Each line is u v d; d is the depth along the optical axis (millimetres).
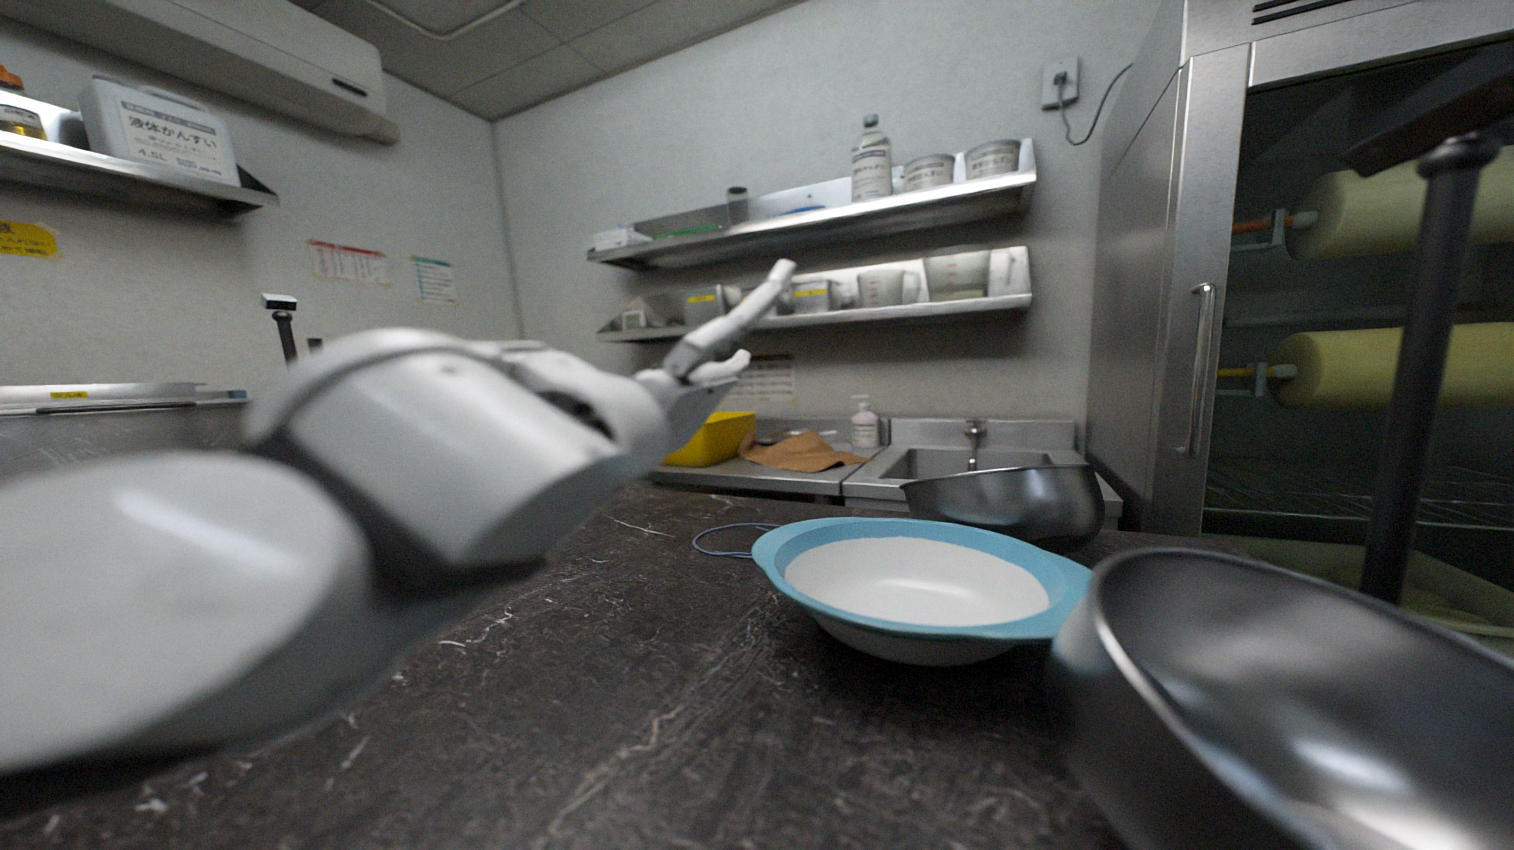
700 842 251
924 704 347
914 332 1458
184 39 1125
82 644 93
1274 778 271
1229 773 160
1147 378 786
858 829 255
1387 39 570
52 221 1087
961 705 345
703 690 372
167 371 1243
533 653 431
